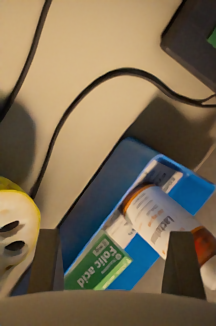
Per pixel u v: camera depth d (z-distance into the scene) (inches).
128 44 12.16
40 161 13.26
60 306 1.99
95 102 12.97
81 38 11.00
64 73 11.45
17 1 9.27
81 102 12.60
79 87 12.14
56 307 1.99
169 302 1.98
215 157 20.58
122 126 14.61
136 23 11.81
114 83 12.91
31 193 14.06
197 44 12.81
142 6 11.52
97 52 11.66
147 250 20.76
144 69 13.31
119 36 11.75
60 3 9.94
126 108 14.08
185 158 19.06
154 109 15.08
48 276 2.84
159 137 16.54
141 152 14.19
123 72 12.63
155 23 12.25
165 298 2.02
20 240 12.08
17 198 10.61
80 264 17.89
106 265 17.23
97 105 13.11
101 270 17.29
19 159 12.63
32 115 11.77
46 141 12.81
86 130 13.60
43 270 2.89
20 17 9.57
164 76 14.16
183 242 3.00
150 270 22.31
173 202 17.06
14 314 2.02
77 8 10.32
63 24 10.38
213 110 17.68
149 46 12.75
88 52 11.46
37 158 13.08
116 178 14.70
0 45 9.73
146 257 20.77
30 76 10.83
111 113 13.78
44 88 11.38
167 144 17.27
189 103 15.91
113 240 17.93
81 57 11.43
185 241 3.01
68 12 10.24
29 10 9.58
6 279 16.75
